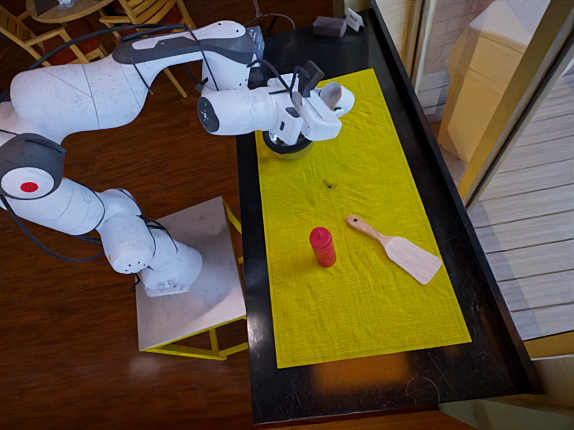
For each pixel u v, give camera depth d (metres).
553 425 0.547
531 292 1.529
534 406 0.639
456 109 1.668
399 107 1.067
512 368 0.698
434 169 0.938
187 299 1.092
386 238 0.865
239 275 1.099
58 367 1.872
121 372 1.780
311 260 0.900
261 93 0.648
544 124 1.889
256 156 1.105
